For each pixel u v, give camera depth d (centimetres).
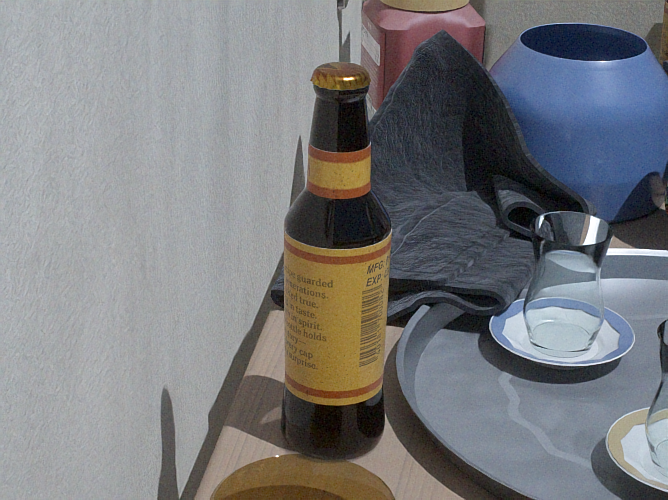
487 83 115.9
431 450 88.9
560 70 116.0
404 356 95.1
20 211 66.8
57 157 71.4
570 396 94.1
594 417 91.9
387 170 116.5
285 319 85.9
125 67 82.0
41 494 73.2
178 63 94.1
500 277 102.5
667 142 119.1
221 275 113.4
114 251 82.8
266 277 133.8
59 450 75.6
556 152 116.2
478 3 292.9
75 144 74.1
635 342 100.7
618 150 116.1
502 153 117.4
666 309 105.2
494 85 115.4
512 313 101.1
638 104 115.9
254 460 87.5
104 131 79.0
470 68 116.9
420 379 95.6
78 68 73.6
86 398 79.7
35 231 69.1
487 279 102.3
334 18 164.4
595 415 92.1
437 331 101.4
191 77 98.0
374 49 132.0
